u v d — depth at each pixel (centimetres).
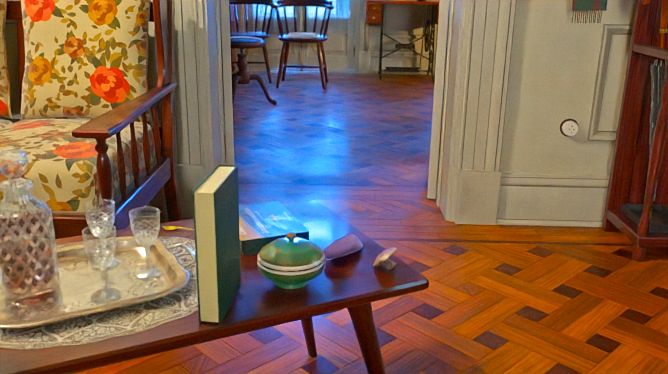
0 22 237.3
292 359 178.5
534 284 224.4
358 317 130.8
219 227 106.2
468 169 272.0
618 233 270.2
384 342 187.5
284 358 178.9
